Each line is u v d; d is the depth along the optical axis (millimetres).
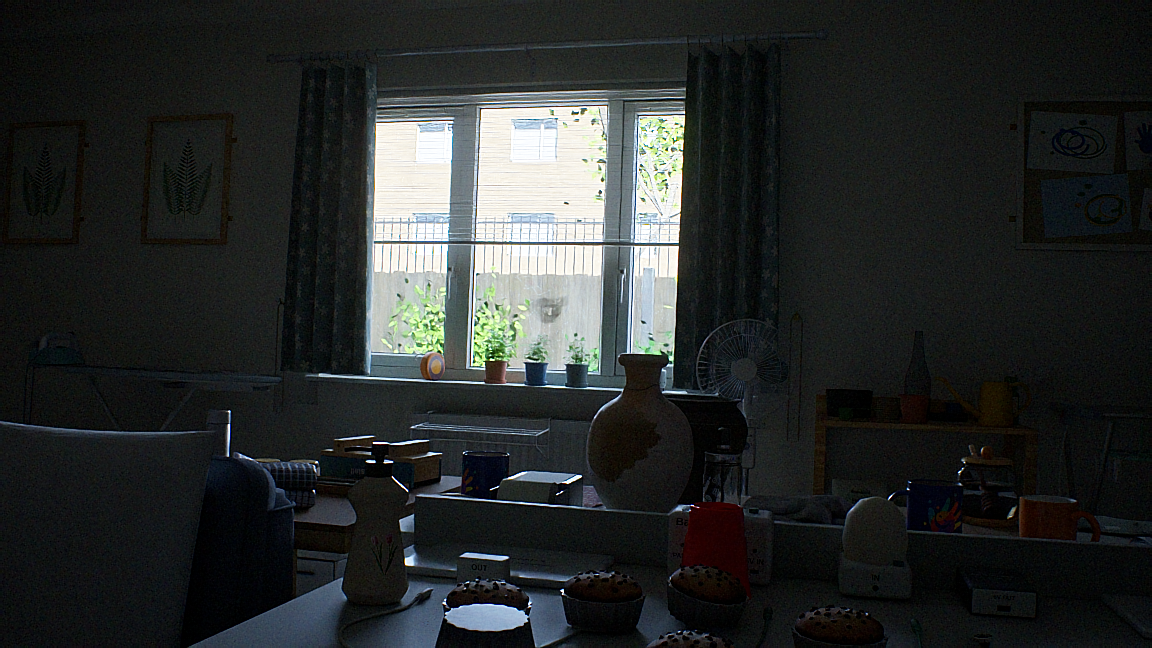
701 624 990
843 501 1506
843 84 3618
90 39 4454
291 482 1616
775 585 1208
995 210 3472
